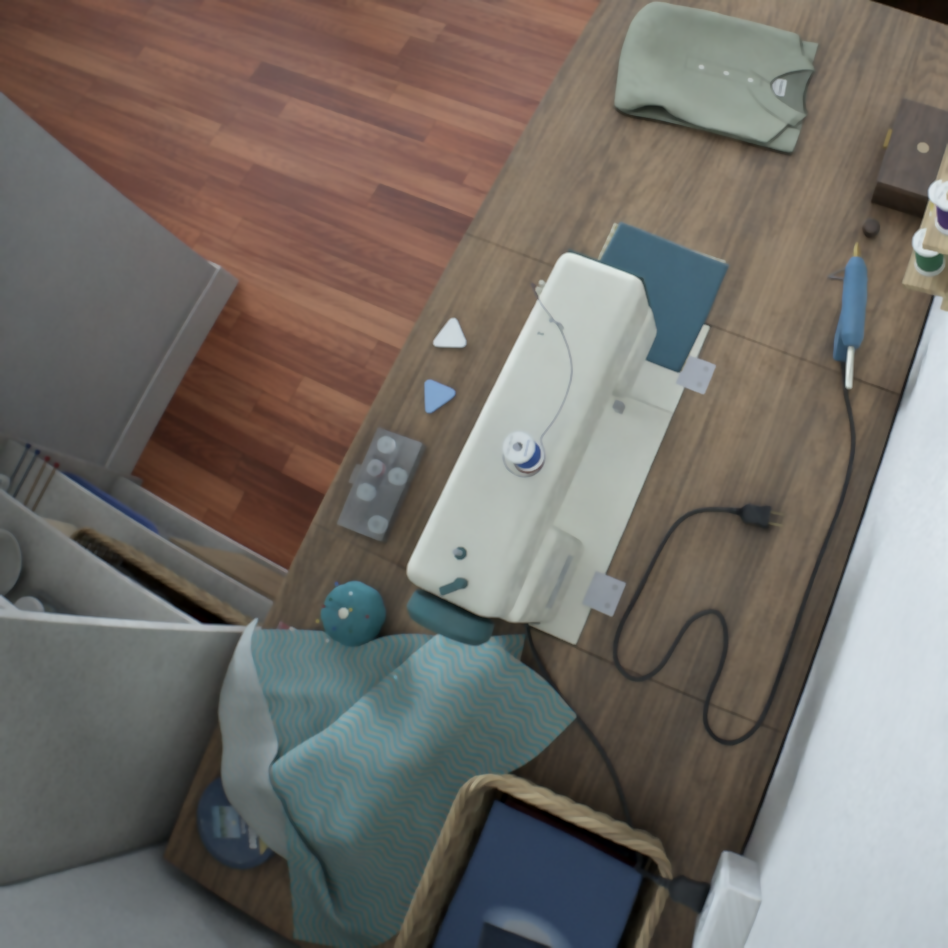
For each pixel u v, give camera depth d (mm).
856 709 557
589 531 951
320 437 1721
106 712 715
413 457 980
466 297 1060
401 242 1901
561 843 759
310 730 853
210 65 2100
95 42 2139
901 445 867
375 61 2102
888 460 933
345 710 864
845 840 430
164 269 1617
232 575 1288
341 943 764
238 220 1918
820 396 1019
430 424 996
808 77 1195
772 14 1245
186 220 1917
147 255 1558
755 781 851
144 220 1521
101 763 718
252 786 791
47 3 2206
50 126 2027
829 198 1124
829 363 1035
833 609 917
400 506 957
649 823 831
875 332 1052
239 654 886
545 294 814
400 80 2079
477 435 758
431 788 833
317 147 1999
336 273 1868
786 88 1189
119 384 1581
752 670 896
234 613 1123
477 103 2052
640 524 956
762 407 1012
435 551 716
